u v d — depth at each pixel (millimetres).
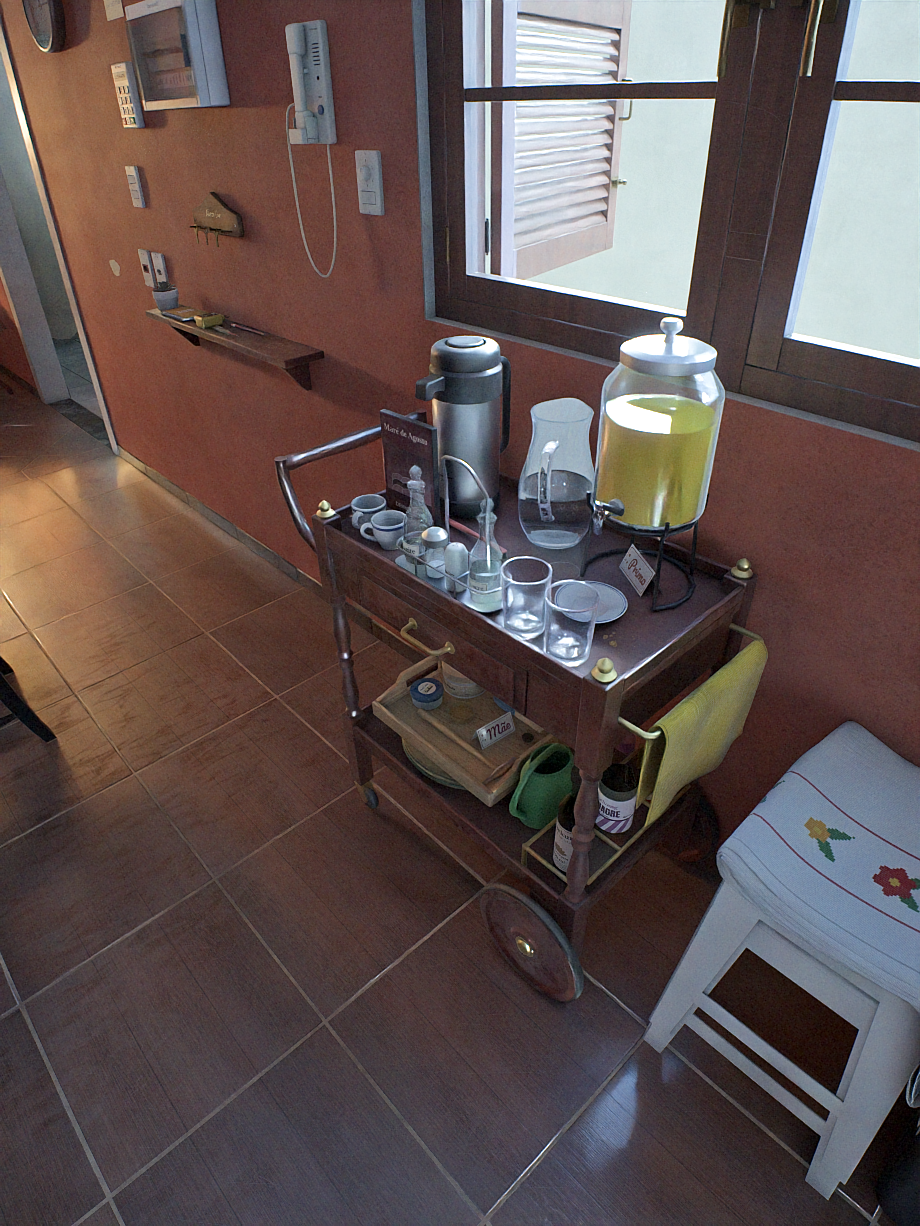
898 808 1001
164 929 1492
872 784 1031
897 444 953
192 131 1880
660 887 1549
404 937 1471
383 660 2197
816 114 879
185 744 1927
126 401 3131
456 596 1135
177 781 1822
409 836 1674
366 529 1309
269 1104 1220
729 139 968
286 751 1900
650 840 1322
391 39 1277
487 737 1493
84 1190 1113
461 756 1477
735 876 929
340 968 1419
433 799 1428
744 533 1178
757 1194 1093
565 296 1279
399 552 1259
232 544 2786
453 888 1561
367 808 1743
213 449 2636
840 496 1035
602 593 1124
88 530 2911
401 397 1696
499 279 1379
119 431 3375
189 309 2242
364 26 1309
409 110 1318
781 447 1071
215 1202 1102
